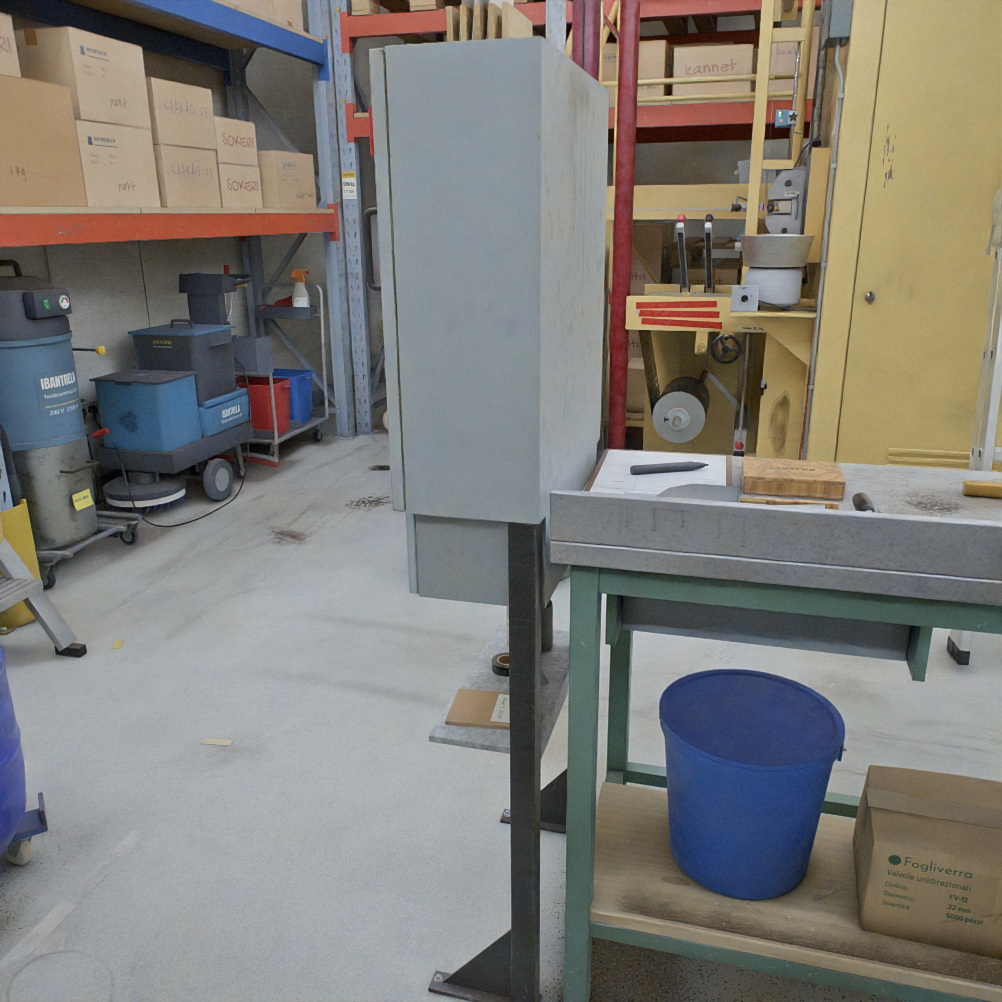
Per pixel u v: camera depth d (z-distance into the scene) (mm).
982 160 2618
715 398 3920
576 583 1232
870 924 1353
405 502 1254
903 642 1251
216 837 1906
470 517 1223
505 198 1078
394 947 1615
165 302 4554
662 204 3898
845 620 1264
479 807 1994
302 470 4649
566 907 1411
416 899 1728
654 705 2400
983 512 1290
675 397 3503
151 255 4421
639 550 1166
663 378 3955
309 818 1963
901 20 2567
